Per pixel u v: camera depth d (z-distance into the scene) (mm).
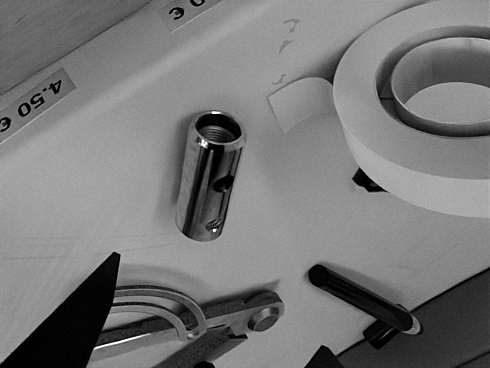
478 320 301
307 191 183
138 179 142
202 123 135
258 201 174
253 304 207
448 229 257
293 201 183
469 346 296
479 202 111
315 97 146
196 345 228
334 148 172
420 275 284
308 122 157
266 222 185
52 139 122
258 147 155
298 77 142
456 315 306
